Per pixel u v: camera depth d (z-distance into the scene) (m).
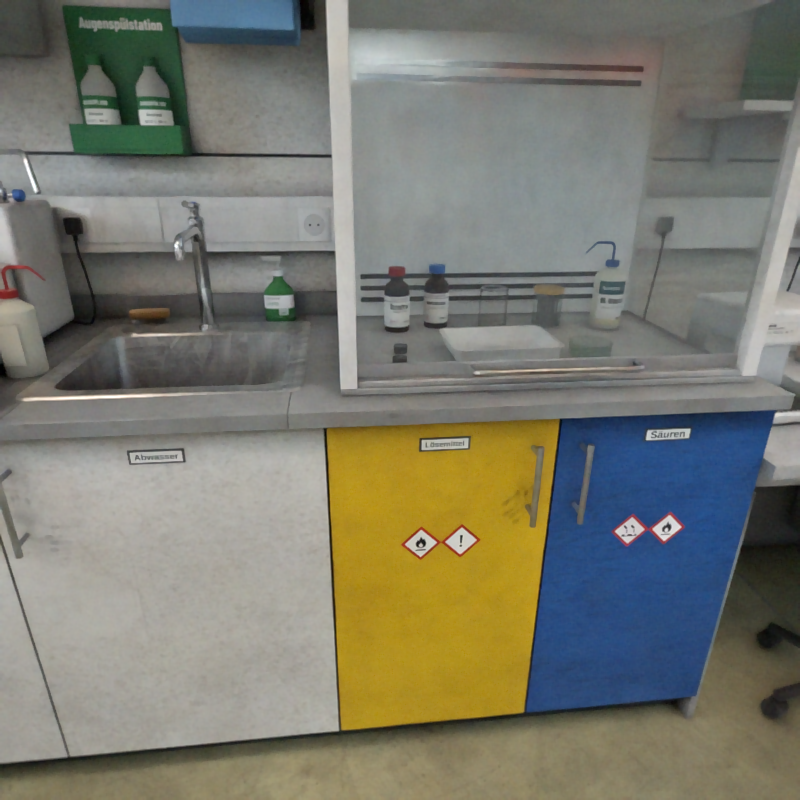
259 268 1.547
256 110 1.403
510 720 1.453
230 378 1.441
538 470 1.050
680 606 1.281
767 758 1.366
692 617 1.298
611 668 1.332
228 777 1.312
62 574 1.071
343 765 1.341
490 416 1.011
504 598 1.214
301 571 1.129
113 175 1.422
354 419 0.984
